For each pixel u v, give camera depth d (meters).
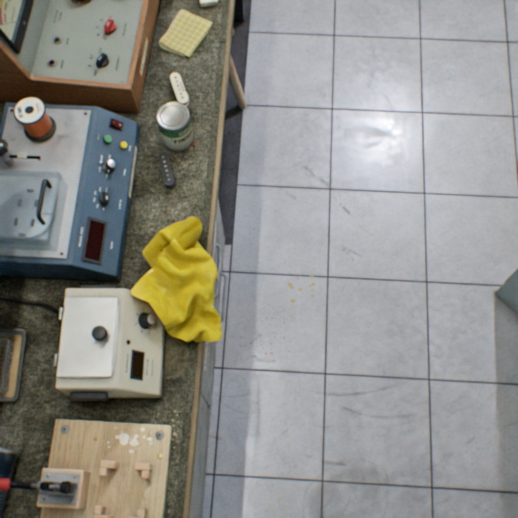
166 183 1.360
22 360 1.246
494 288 2.128
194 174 1.384
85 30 1.402
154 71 1.470
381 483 1.936
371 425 1.991
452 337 2.077
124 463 1.176
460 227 2.199
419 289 2.130
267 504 1.921
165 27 1.509
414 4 2.502
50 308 1.277
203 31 1.497
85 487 1.141
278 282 2.145
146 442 1.188
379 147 2.303
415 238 2.189
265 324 2.099
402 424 1.991
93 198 1.282
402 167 2.276
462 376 2.036
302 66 2.417
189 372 1.247
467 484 1.932
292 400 2.019
